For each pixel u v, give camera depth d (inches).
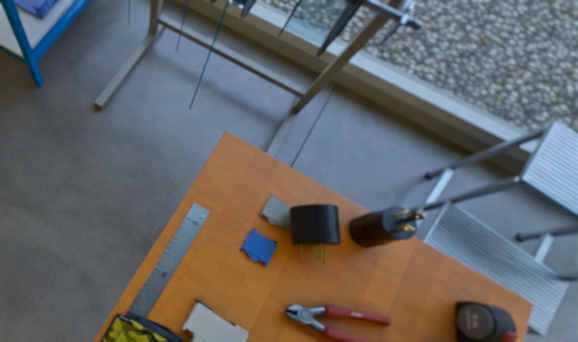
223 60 64.54
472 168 58.84
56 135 59.88
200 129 60.45
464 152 59.67
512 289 44.39
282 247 20.67
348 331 19.37
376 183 57.92
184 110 61.49
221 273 20.21
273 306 19.71
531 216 56.55
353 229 20.45
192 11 67.69
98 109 61.39
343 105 62.07
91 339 50.65
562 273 45.36
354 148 59.69
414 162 59.06
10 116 60.84
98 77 63.25
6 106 61.39
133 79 63.20
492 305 18.21
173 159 58.81
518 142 44.72
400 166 58.83
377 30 41.02
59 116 60.92
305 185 21.79
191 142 59.73
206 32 66.31
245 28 64.76
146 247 54.53
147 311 19.53
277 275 20.21
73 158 58.69
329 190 21.72
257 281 20.10
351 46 44.45
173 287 19.96
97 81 63.01
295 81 63.39
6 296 52.25
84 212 56.04
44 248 54.34
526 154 54.82
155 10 58.42
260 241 20.53
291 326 19.42
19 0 58.03
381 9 32.45
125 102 61.83
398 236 18.03
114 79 61.34
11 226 55.29
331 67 48.63
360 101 62.33
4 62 63.99
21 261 53.74
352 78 60.91
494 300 19.92
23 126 60.31
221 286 20.00
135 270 53.51
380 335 19.33
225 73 63.74
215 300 19.78
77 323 51.25
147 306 19.61
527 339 51.21
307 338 19.25
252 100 62.18
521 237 54.68
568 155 39.91
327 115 61.46
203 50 65.13
